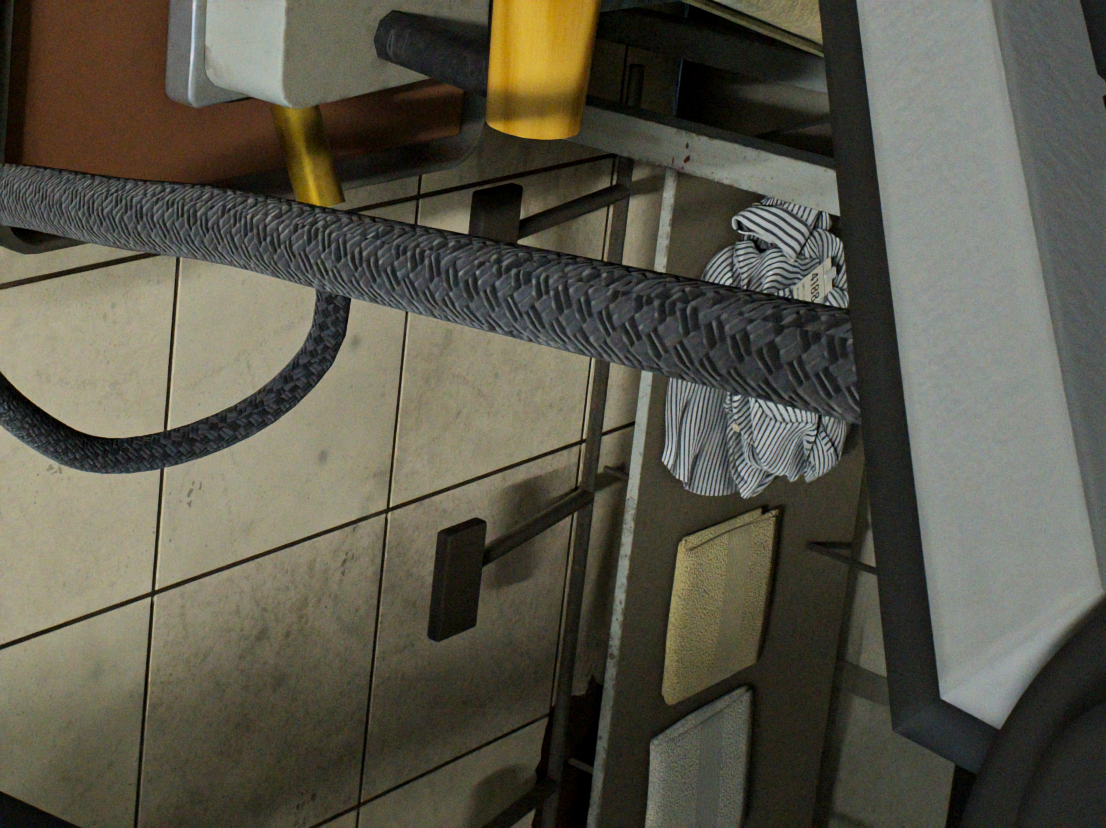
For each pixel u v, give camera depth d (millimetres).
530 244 2596
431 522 2572
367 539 2496
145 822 2334
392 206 2409
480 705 2716
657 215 2766
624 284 292
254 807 2454
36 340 2089
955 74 69
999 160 65
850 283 68
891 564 60
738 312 275
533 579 2740
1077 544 55
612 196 2474
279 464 2366
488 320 313
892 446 63
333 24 812
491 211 2247
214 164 858
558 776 2652
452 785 2709
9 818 126
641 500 2149
